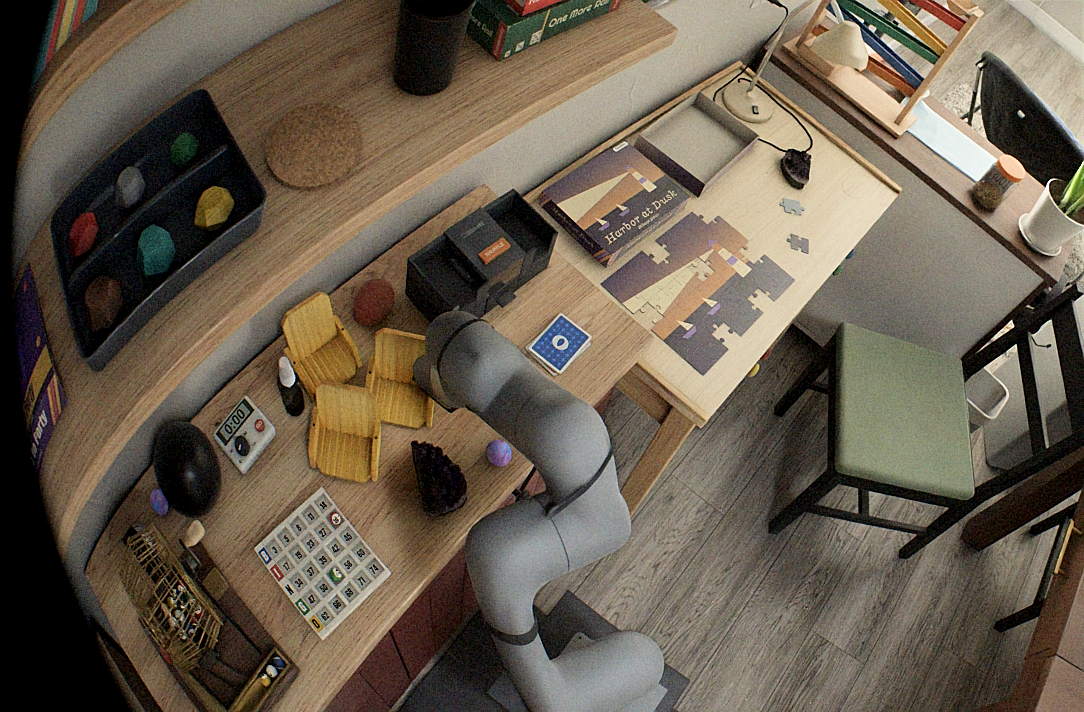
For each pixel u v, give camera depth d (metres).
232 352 0.741
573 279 1.183
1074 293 1.960
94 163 0.335
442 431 0.915
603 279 1.384
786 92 2.086
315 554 0.694
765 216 1.706
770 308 1.555
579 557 0.644
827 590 2.052
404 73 0.586
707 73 1.897
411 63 0.577
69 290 0.260
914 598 2.171
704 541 1.961
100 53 0.160
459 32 0.585
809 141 1.948
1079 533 1.704
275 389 0.785
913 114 2.193
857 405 1.904
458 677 1.365
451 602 1.139
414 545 0.798
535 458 0.638
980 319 2.229
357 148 0.535
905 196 2.114
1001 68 2.957
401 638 0.914
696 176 1.666
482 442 0.941
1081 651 1.400
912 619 2.121
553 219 1.400
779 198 1.764
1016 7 5.462
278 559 0.652
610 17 0.817
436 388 0.798
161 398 0.333
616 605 1.719
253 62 0.511
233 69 0.492
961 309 2.236
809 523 2.162
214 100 0.464
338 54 0.578
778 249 1.665
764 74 2.082
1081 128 4.729
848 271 2.323
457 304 0.944
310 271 0.857
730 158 1.756
